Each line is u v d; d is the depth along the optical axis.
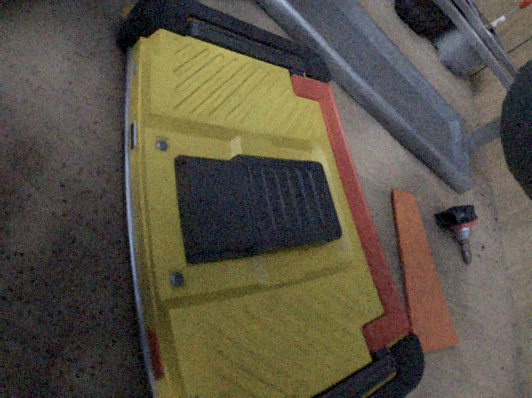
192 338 0.093
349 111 0.318
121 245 0.114
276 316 0.123
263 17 0.291
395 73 0.436
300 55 0.248
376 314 0.164
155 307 0.097
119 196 0.126
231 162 0.150
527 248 0.433
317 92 0.242
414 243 0.269
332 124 0.235
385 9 0.549
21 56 0.117
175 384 0.082
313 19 0.349
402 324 0.170
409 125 0.350
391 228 0.265
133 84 0.151
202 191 0.128
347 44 0.378
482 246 0.360
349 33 0.396
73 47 0.142
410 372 0.148
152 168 0.127
